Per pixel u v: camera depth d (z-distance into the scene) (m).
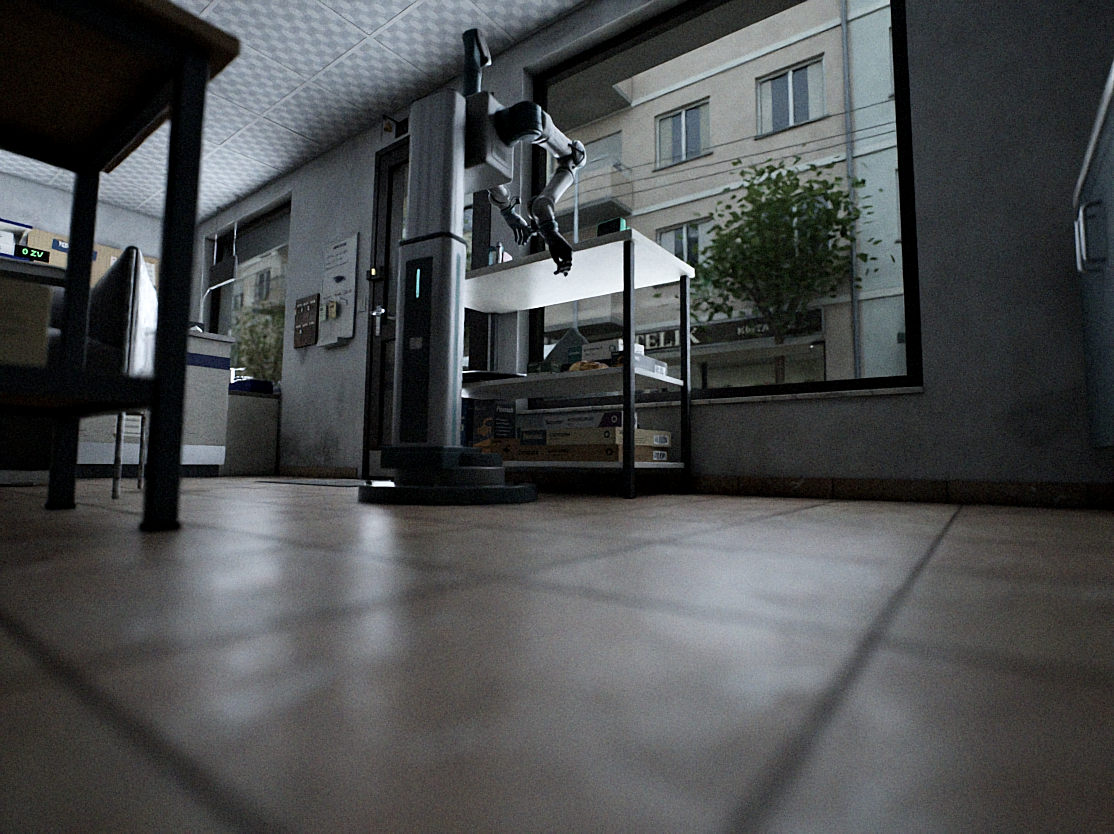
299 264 4.259
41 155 1.235
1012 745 0.232
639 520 1.167
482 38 1.939
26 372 0.772
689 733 0.242
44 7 0.815
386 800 0.191
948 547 0.801
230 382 4.505
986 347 1.755
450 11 2.841
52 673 0.300
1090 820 0.181
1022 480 1.682
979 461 1.747
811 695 0.282
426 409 1.625
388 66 3.248
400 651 0.344
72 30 0.915
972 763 0.218
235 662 0.319
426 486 1.568
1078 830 0.176
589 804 0.190
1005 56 1.772
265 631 0.379
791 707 0.268
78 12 0.829
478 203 3.151
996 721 0.254
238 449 4.027
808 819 0.183
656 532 0.963
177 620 0.400
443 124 1.699
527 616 0.427
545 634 0.383
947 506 1.619
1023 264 1.714
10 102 1.101
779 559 0.694
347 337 3.783
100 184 4.651
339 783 0.201
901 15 2.037
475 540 0.843
